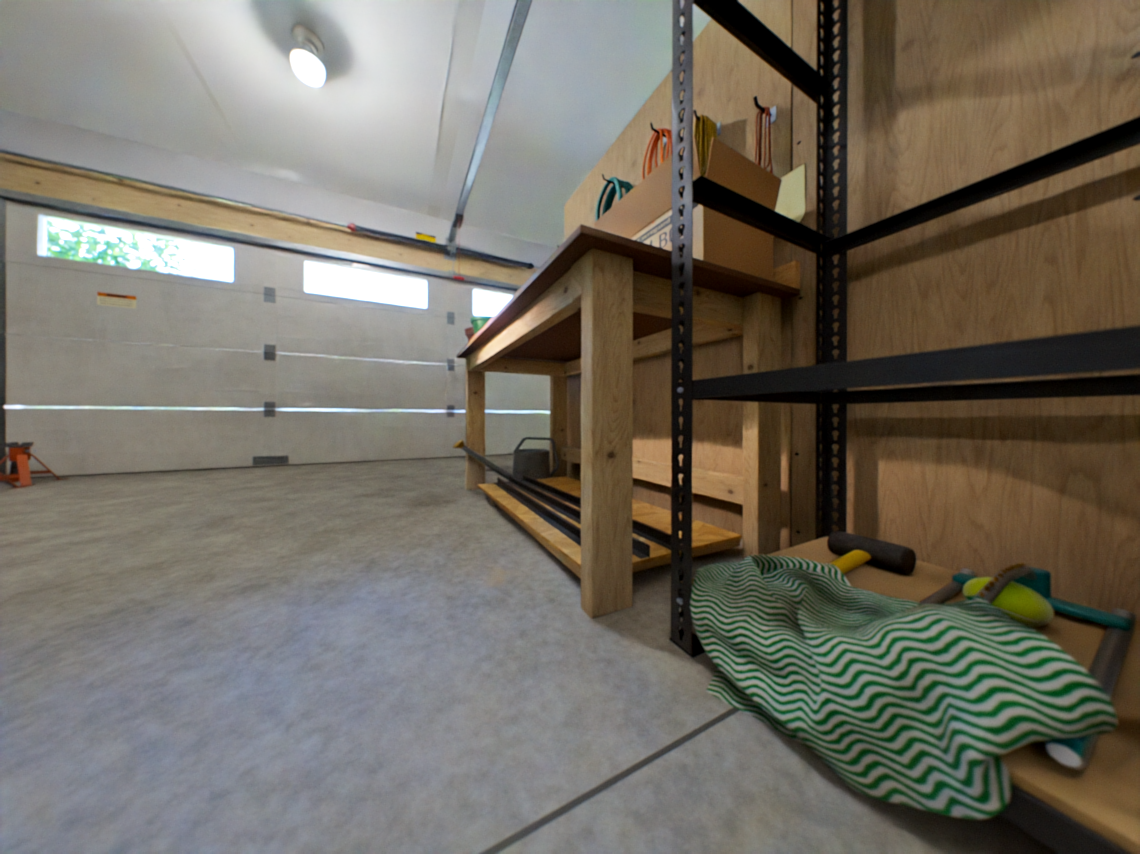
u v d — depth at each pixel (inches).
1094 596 17.98
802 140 30.98
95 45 59.99
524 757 13.05
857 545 22.14
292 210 94.44
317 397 95.33
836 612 15.93
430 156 85.39
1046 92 19.33
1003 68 20.71
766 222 23.91
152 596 24.75
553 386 68.83
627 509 23.26
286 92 68.62
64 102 70.86
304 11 54.94
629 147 54.06
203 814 11.16
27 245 72.39
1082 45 18.32
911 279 24.40
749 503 30.36
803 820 11.01
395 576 27.92
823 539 26.73
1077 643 14.41
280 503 51.61
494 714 14.94
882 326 25.85
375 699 15.73
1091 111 18.08
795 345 31.49
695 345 39.69
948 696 10.44
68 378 74.96
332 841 10.45
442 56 61.75
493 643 19.64
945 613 11.98
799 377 13.82
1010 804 9.11
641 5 54.09
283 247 90.76
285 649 19.11
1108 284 17.64
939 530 23.12
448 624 21.44
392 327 103.74
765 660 14.66
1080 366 8.20
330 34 58.23
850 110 27.70
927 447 23.65
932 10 23.46
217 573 28.42
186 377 83.40
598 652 18.90
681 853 10.18
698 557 31.79
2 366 70.89
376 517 44.43
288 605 23.59
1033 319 19.72
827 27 27.83
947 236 22.80
